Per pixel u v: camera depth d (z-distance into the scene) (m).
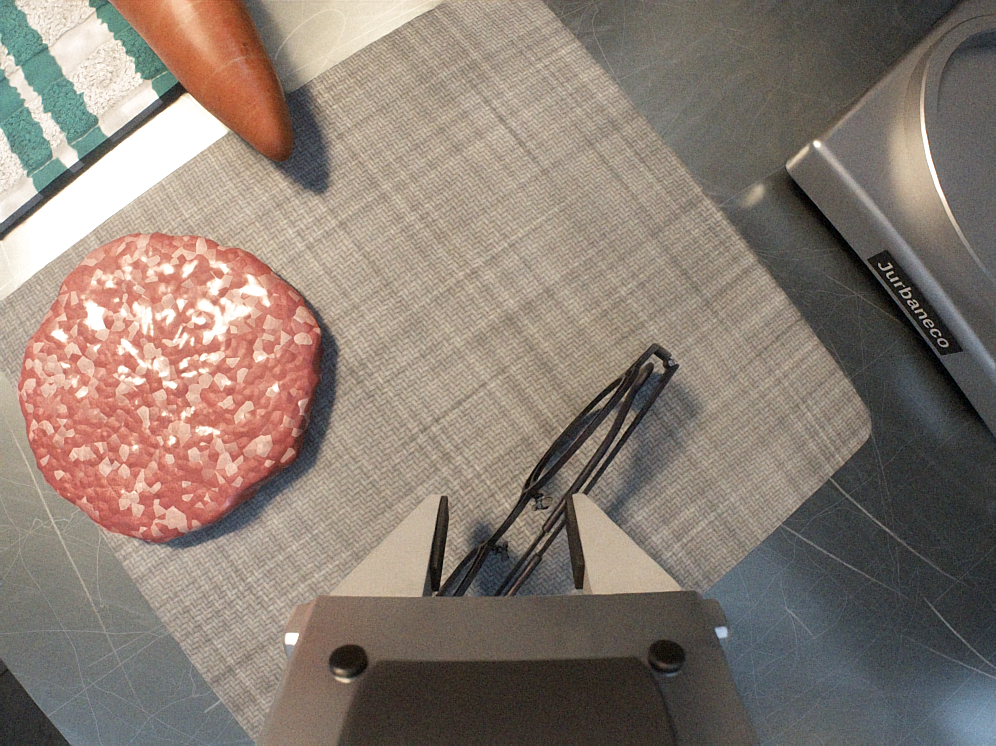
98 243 0.197
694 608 0.099
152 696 0.182
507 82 0.216
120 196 0.201
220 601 0.187
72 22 0.203
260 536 0.190
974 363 0.196
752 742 0.074
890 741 0.201
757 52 0.230
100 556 0.186
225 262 0.187
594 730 0.057
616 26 0.226
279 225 0.203
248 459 0.181
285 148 0.186
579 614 0.098
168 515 0.178
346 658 0.087
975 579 0.212
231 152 0.204
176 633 0.184
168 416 0.180
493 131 0.214
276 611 0.188
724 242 0.216
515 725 0.058
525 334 0.206
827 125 0.198
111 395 0.179
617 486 0.202
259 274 0.188
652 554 0.201
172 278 0.185
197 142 0.206
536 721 0.058
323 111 0.209
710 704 0.080
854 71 0.234
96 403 0.178
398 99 0.212
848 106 0.200
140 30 0.178
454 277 0.206
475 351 0.204
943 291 0.192
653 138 0.219
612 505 0.201
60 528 0.186
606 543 0.150
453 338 0.203
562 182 0.213
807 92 0.230
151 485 0.177
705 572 0.201
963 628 0.209
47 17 0.202
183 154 0.205
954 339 0.197
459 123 0.213
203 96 0.179
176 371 0.182
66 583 0.184
